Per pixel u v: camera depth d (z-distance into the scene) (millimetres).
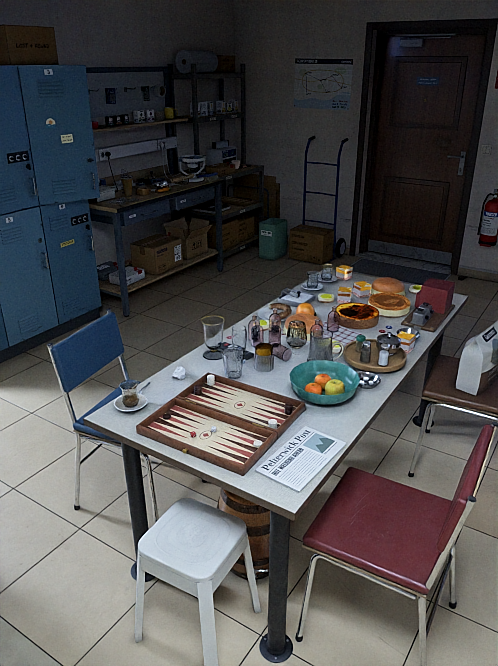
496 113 4573
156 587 2123
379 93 5191
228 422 1800
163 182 4494
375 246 5809
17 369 3646
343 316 2477
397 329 2454
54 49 3559
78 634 1944
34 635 1939
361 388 2011
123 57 4491
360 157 5333
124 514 2470
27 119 3409
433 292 2560
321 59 5197
